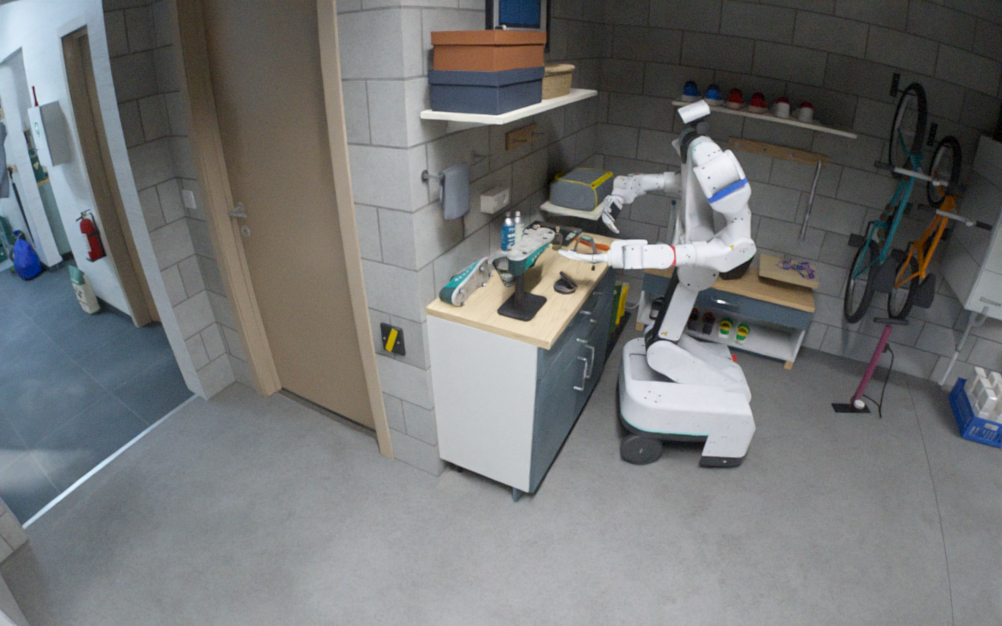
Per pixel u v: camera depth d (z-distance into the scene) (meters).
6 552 1.466
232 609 1.517
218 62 1.701
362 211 1.586
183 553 1.690
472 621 1.557
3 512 1.465
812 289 2.782
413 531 1.879
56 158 2.477
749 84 2.423
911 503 1.849
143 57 1.689
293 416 2.426
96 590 1.467
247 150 1.854
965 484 1.884
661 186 2.150
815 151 2.419
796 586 1.594
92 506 1.810
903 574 1.549
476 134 1.708
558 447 2.125
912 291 2.160
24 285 3.713
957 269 2.051
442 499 2.022
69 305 3.377
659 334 2.027
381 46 1.264
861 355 2.798
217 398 2.516
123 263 2.884
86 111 2.347
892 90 2.055
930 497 1.858
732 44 2.360
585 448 2.277
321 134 1.639
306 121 1.641
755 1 2.188
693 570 1.705
